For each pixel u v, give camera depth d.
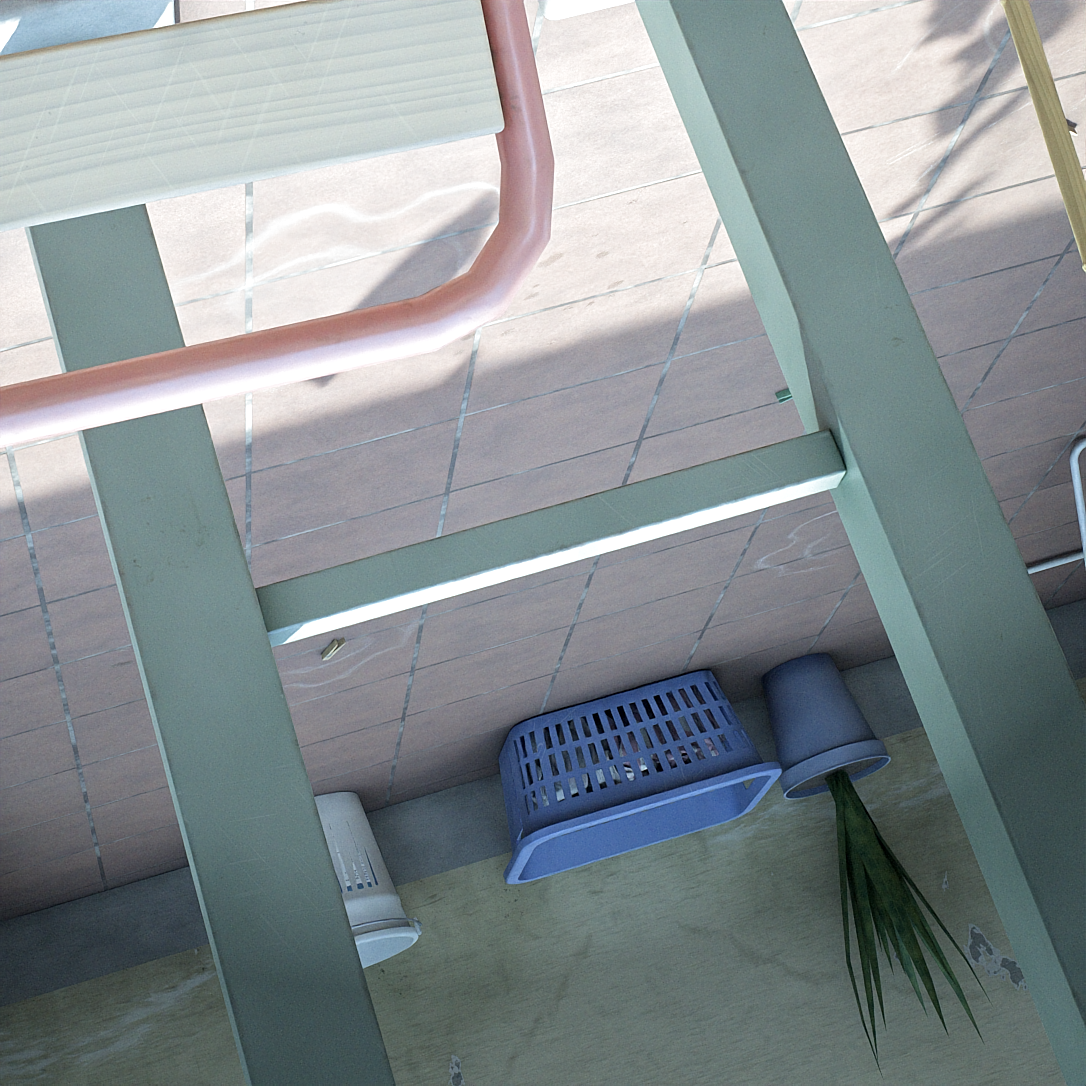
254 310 3.004
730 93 2.280
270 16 0.927
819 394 2.173
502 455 3.712
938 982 5.315
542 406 3.583
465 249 3.035
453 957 5.289
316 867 1.939
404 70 0.939
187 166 0.915
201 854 1.939
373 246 2.949
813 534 4.586
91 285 2.159
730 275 3.366
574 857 5.312
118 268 2.168
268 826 1.952
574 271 3.195
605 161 2.939
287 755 1.978
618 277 3.256
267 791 1.964
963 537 2.092
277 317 3.042
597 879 5.380
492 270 0.949
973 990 5.311
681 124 2.915
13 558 3.472
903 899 5.169
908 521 2.096
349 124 0.932
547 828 4.965
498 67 0.957
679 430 3.854
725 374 3.699
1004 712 2.024
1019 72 3.077
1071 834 1.981
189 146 0.916
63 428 0.906
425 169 2.815
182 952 5.266
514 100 0.955
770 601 4.906
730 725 5.132
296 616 2.062
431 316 0.941
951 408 2.146
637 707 5.144
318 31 0.932
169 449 2.093
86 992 5.219
